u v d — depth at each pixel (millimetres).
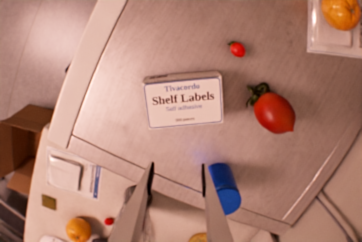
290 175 480
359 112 440
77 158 566
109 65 401
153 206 614
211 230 146
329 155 469
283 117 368
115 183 590
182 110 382
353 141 500
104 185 591
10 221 1484
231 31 388
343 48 395
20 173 1353
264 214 511
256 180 480
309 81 418
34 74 1374
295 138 454
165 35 388
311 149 463
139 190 183
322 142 459
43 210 619
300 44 396
